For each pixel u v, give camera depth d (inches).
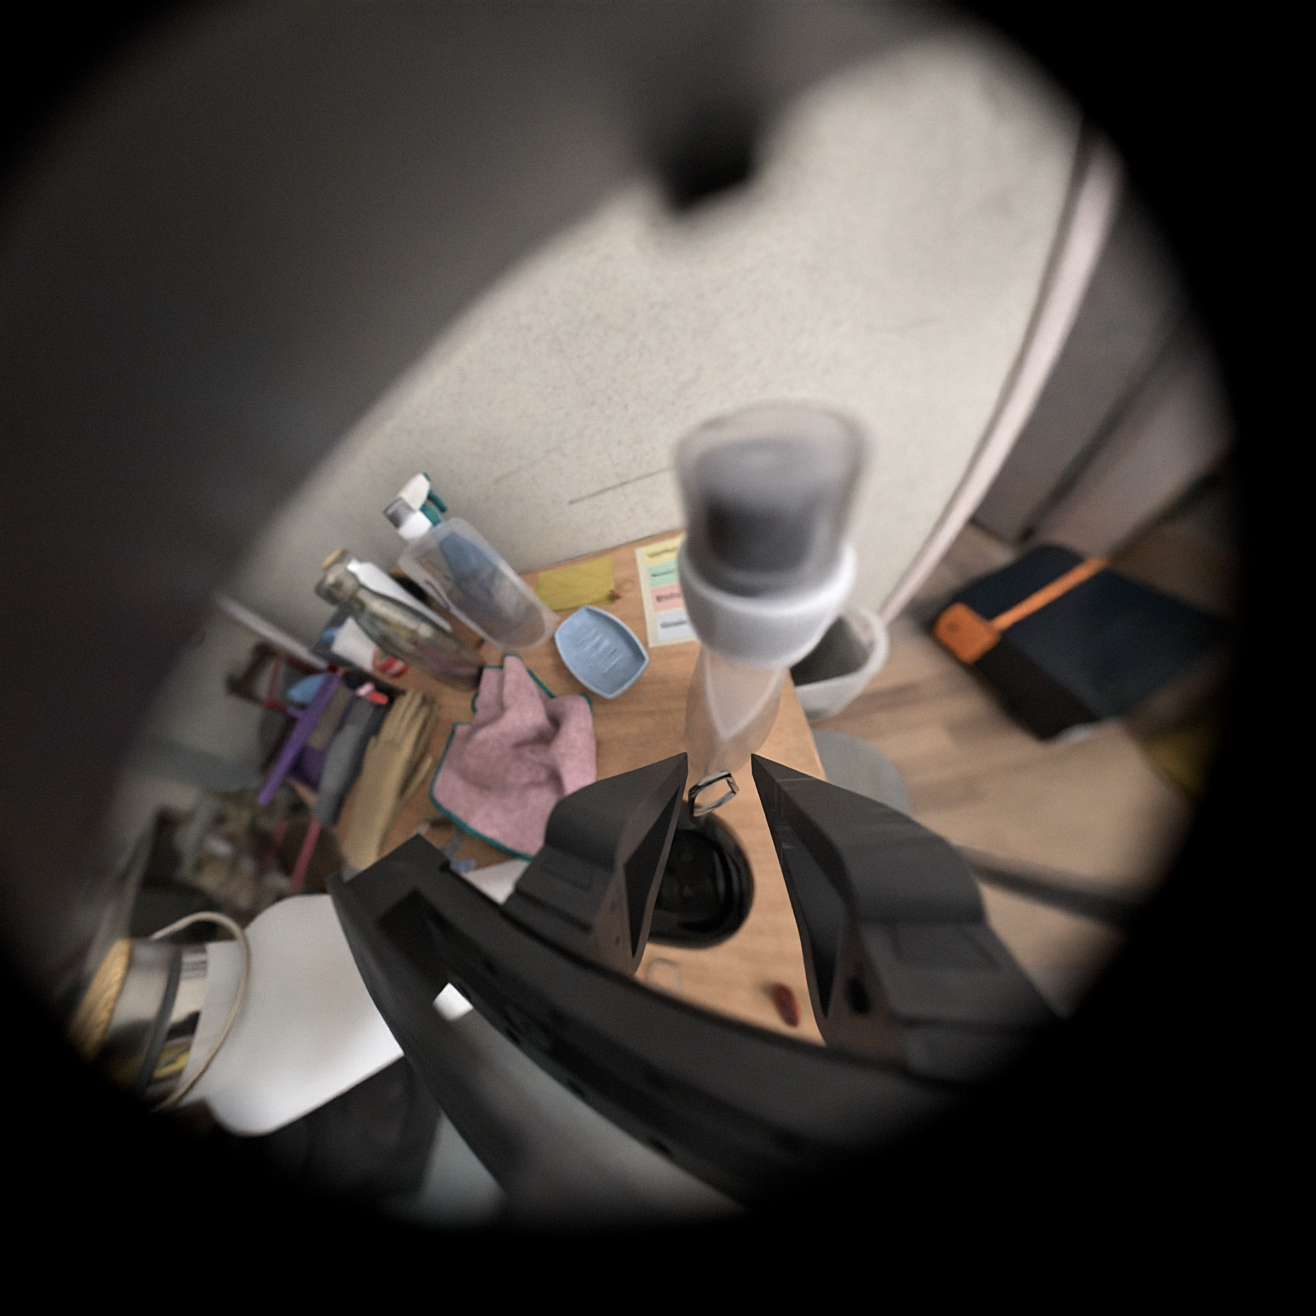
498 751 9.93
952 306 4.32
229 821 15.82
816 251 5.13
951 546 21.29
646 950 3.63
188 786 30.23
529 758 9.34
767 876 3.84
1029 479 12.23
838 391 8.28
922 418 7.61
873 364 7.02
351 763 11.77
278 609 41.70
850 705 20.00
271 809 20.29
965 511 9.49
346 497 17.08
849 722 19.05
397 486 15.89
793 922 2.86
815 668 23.40
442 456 14.01
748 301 7.01
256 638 75.89
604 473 13.70
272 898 14.40
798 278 5.94
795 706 6.43
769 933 2.92
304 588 30.72
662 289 7.40
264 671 74.99
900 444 8.83
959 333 4.77
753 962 2.61
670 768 2.94
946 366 5.78
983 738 10.24
